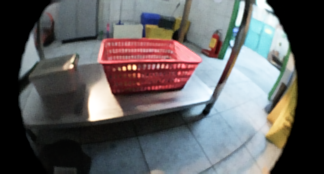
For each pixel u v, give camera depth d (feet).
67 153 1.387
